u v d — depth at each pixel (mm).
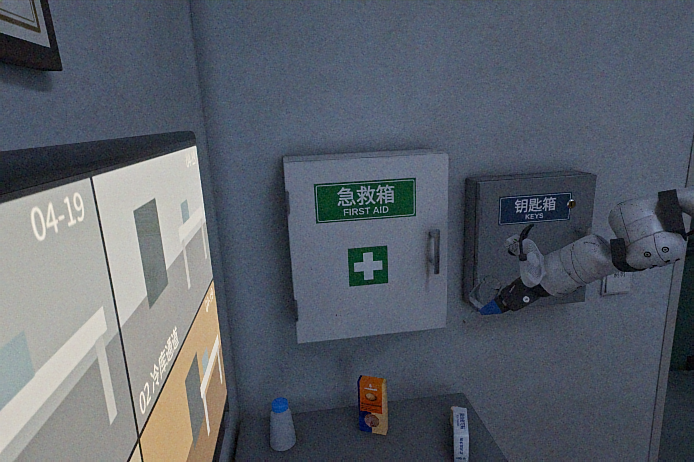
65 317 174
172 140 358
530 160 1146
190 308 369
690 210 616
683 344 3006
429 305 1038
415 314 1039
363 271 994
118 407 217
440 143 1103
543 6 1057
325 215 951
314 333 1015
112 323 216
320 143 1062
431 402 1172
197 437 364
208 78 995
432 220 988
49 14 339
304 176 925
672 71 1140
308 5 987
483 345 1261
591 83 1119
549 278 750
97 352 199
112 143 240
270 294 1137
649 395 1381
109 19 494
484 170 1135
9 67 308
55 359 166
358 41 1019
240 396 1195
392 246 990
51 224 169
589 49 1097
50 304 165
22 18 303
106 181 222
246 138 1036
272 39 993
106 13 487
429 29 1034
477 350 1262
